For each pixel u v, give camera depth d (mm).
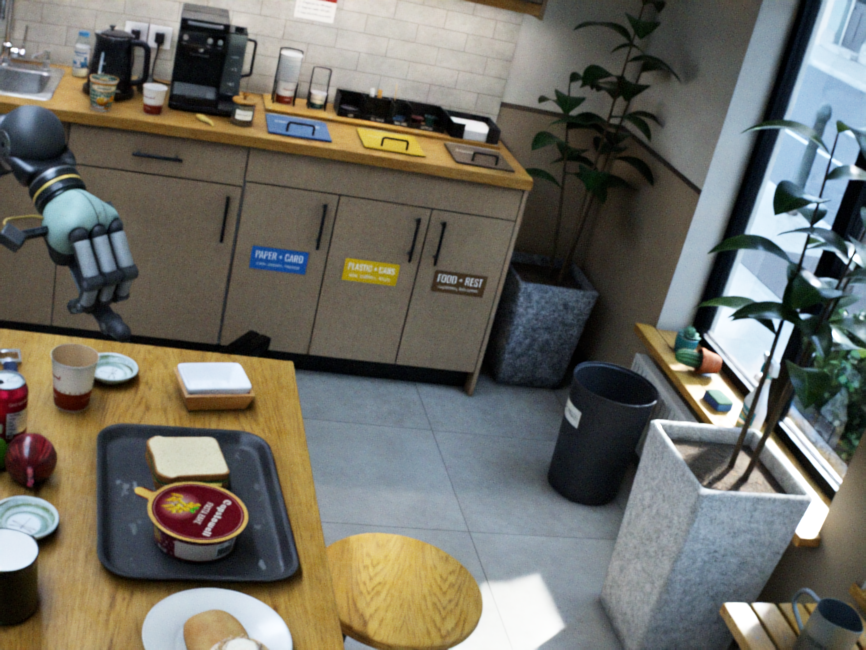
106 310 1126
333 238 3739
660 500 2836
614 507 3668
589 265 4581
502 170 3799
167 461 1589
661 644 2901
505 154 4012
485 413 4067
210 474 1588
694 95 3821
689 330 3739
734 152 3659
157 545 1449
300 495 1657
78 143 3390
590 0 4107
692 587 2803
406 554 2070
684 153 3856
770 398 3413
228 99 3700
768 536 2762
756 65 3519
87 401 1718
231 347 3551
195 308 3754
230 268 3730
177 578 1382
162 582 1397
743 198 3709
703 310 3897
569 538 3435
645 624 2859
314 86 4038
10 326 3708
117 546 1434
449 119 4036
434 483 3547
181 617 1334
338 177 3637
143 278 3659
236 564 1465
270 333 3861
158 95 3419
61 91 3485
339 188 3656
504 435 3948
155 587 1385
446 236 3824
